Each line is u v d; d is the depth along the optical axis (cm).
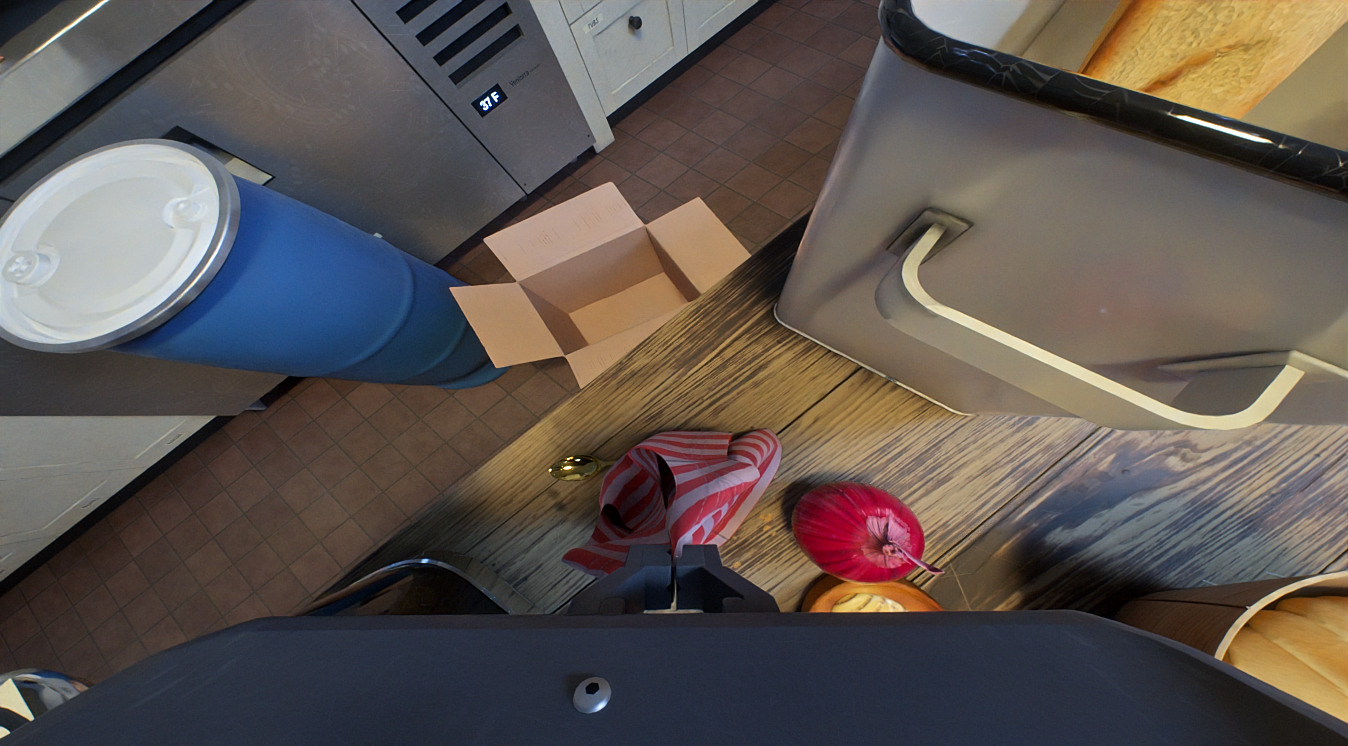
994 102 7.9
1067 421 27.0
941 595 25.8
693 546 12.2
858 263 16.4
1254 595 15.8
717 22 122.2
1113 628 7.2
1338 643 15.7
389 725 5.2
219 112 65.8
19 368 76.4
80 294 51.2
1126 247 9.2
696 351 31.9
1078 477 26.2
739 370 31.1
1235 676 5.9
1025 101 7.4
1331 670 15.0
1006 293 13.0
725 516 28.3
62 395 84.9
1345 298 7.7
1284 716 5.2
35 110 54.1
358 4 66.0
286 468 125.4
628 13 102.5
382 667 6.3
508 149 105.8
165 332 51.7
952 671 6.2
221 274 51.1
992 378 19.5
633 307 119.2
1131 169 7.6
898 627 7.3
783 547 27.8
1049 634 7.1
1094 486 25.9
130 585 124.4
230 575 120.1
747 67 133.1
